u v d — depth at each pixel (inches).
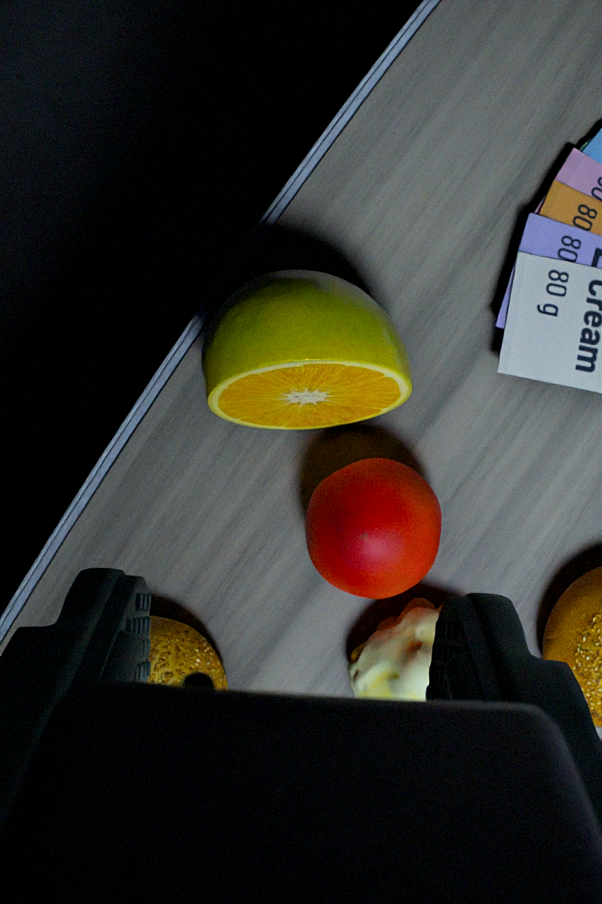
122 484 16.52
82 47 53.75
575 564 15.51
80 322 53.59
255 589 16.21
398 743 2.01
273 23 52.18
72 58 53.83
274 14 52.17
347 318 13.20
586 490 15.49
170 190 52.92
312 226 16.10
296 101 51.99
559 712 4.41
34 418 53.94
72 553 16.64
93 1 53.70
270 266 16.19
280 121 52.10
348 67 51.60
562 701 4.51
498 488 15.68
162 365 16.51
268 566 16.18
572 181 15.15
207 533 16.32
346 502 14.13
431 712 2.14
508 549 15.66
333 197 16.05
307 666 16.09
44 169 53.97
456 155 15.77
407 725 2.08
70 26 53.88
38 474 53.90
